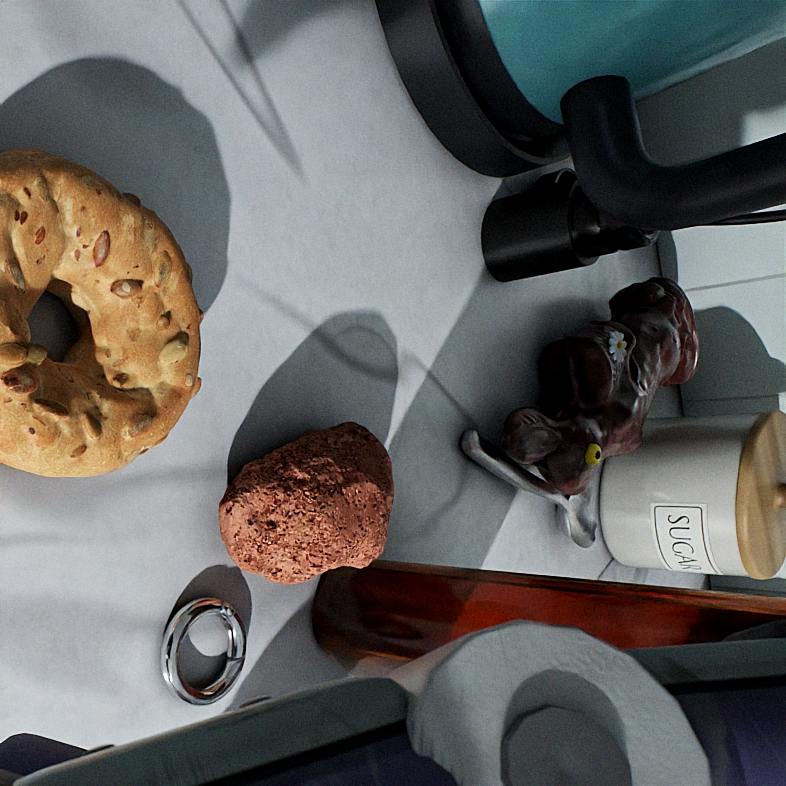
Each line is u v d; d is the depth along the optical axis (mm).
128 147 244
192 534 270
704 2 267
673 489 426
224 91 266
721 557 422
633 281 468
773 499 421
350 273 312
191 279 228
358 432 287
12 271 195
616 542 458
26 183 195
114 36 238
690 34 280
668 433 440
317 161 296
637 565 468
